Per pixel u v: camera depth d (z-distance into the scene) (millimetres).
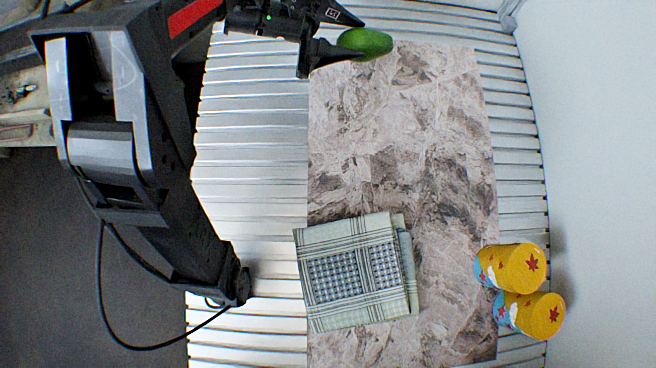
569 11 407
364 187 535
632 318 278
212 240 322
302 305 497
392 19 620
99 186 190
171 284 342
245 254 525
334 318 473
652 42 243
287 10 391
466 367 470
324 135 554
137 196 203
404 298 475
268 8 384
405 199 531
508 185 539
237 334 485
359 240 494
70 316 1210
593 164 399
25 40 581
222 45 608
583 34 385
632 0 258
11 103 603
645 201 285
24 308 1199
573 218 449
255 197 534
